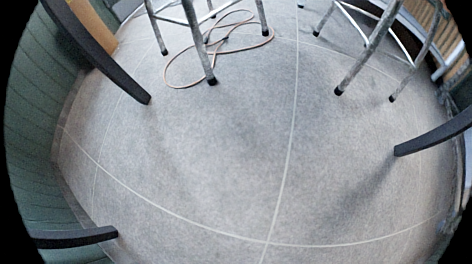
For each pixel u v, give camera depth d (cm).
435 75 28.5
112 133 37.3
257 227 26.8
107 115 40.2
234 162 31.9
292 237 25.2
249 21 48.6
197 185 30.8
